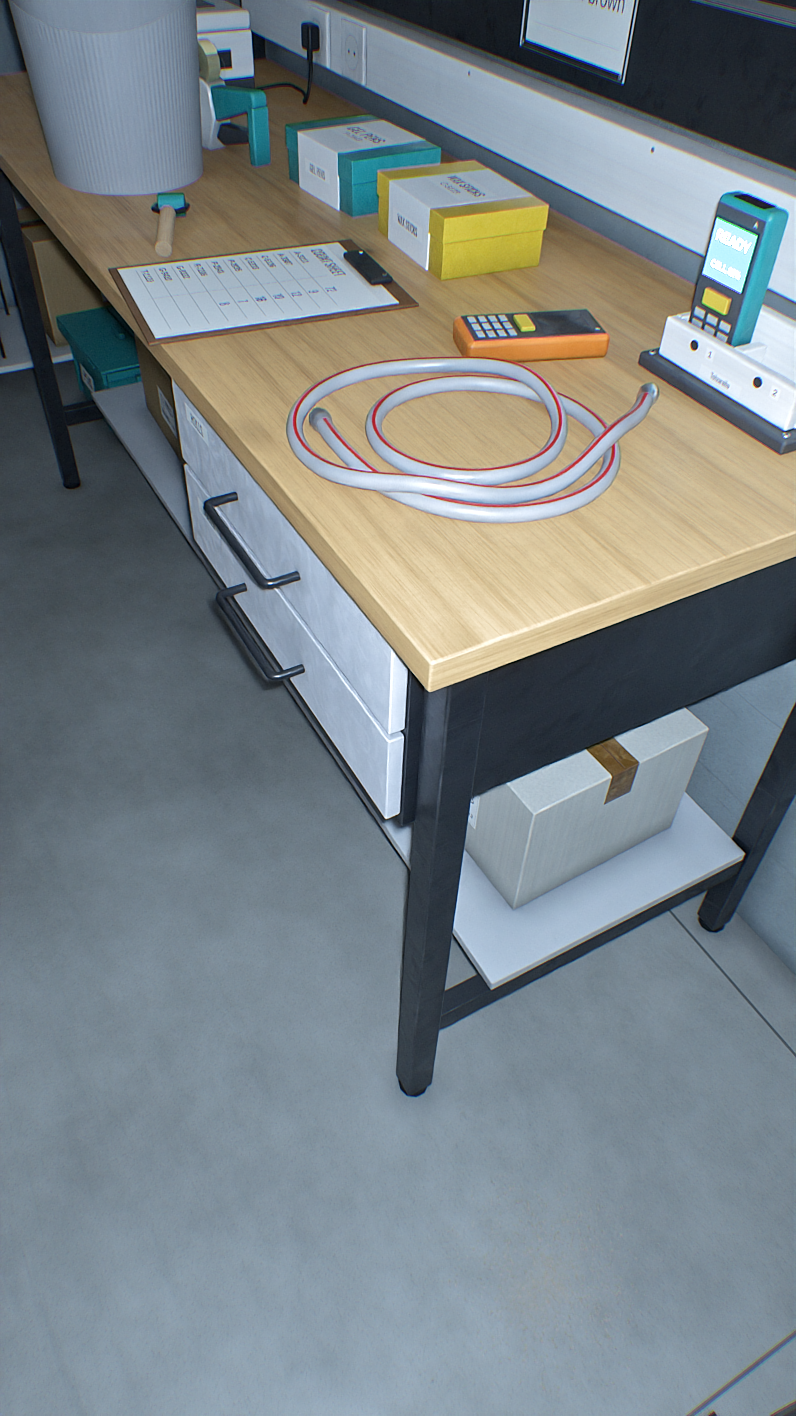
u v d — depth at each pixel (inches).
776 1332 46.36
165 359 41.84
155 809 68.10
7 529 91.78
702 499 34.02
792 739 49.63
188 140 55.48
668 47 43.56
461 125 57.05
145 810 68.01
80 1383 44.13
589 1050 56.26
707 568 31.42
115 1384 44.14
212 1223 49.08
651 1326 46.39
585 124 48.16
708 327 38.73
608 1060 55.86
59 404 90.84
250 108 57.33
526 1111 53.61
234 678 77.94
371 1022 57.11
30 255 107.48
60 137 53.76
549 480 33.23
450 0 55.87
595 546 31.79
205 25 67.53
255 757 71.89
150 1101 53.41
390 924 61.94
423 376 40.17
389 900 63.24
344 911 62.54
